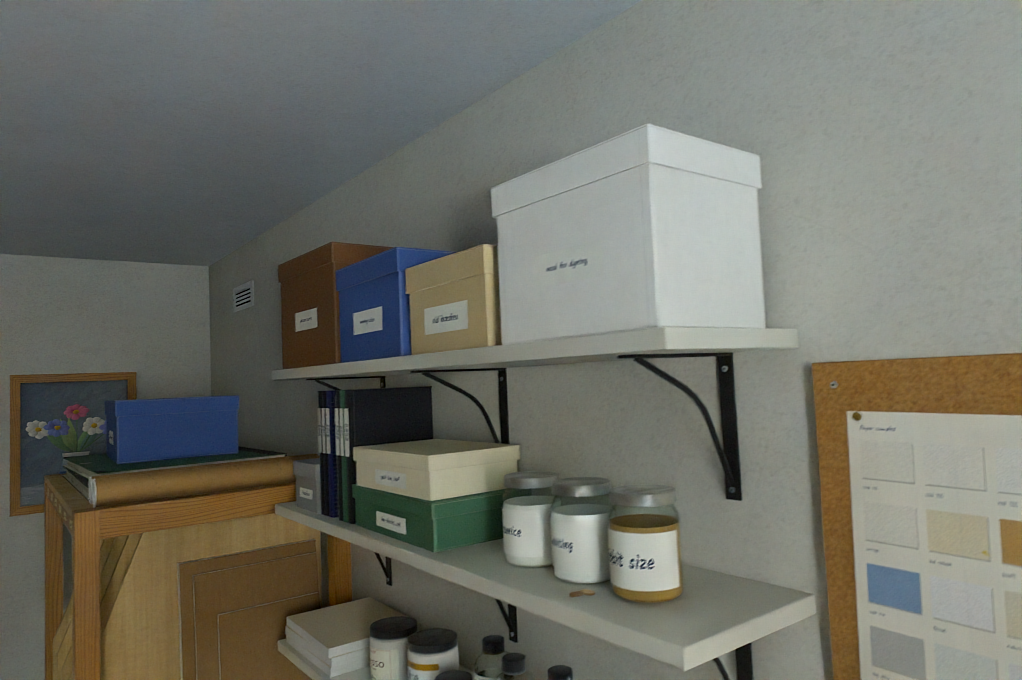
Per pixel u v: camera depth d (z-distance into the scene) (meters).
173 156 1.570
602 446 1.061
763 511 0.841
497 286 0.952
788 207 0.815
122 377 2.700
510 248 0.892
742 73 0.865
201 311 2.918
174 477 1.517
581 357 0.809
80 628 1.376
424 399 1.407
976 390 0.649
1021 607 0.619
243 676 1.668
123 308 2.745
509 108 1.252
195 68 1.150
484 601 1.311
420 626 1.461
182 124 1.386
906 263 0.711
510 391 1.248
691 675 0.926
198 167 1.653
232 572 1.694
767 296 0.837
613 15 1.038
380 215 1.662
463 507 1.085
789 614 0.753
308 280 1.459
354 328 1.277
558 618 0.790
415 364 1.055
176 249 2.577
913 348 0.705
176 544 1.647
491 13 1.017
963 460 0.656
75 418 2.607
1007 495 0.628
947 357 0.669
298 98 1.285
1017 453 0.622
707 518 0.906
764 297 0.840
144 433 1.805
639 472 1.001
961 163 0.671
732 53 0.877
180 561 1.649
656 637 0.677
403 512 1.135
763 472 0.841
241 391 2.566
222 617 1.662
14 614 2.469
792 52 0.812
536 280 0.851
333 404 1.388
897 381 0.705
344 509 1.325
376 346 1.202
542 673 1.174
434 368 1.062
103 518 1.416
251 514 1.590
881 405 0.718
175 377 2.839
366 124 1.427
